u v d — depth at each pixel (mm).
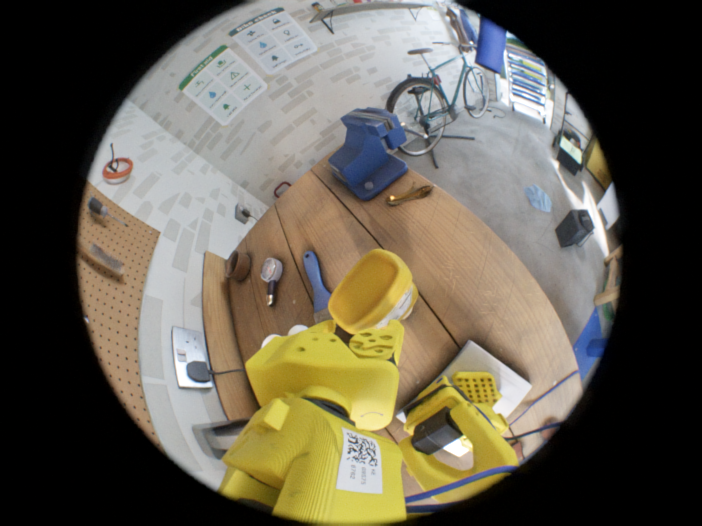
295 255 381
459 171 1204
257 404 272
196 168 682
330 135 1216
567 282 466
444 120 1046
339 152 336
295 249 388
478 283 199
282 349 65
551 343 94
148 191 293
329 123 1127
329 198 400
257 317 371
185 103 404
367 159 314
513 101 866
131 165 172
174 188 454
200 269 439
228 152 896
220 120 684
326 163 472
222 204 788
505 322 157
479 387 120
